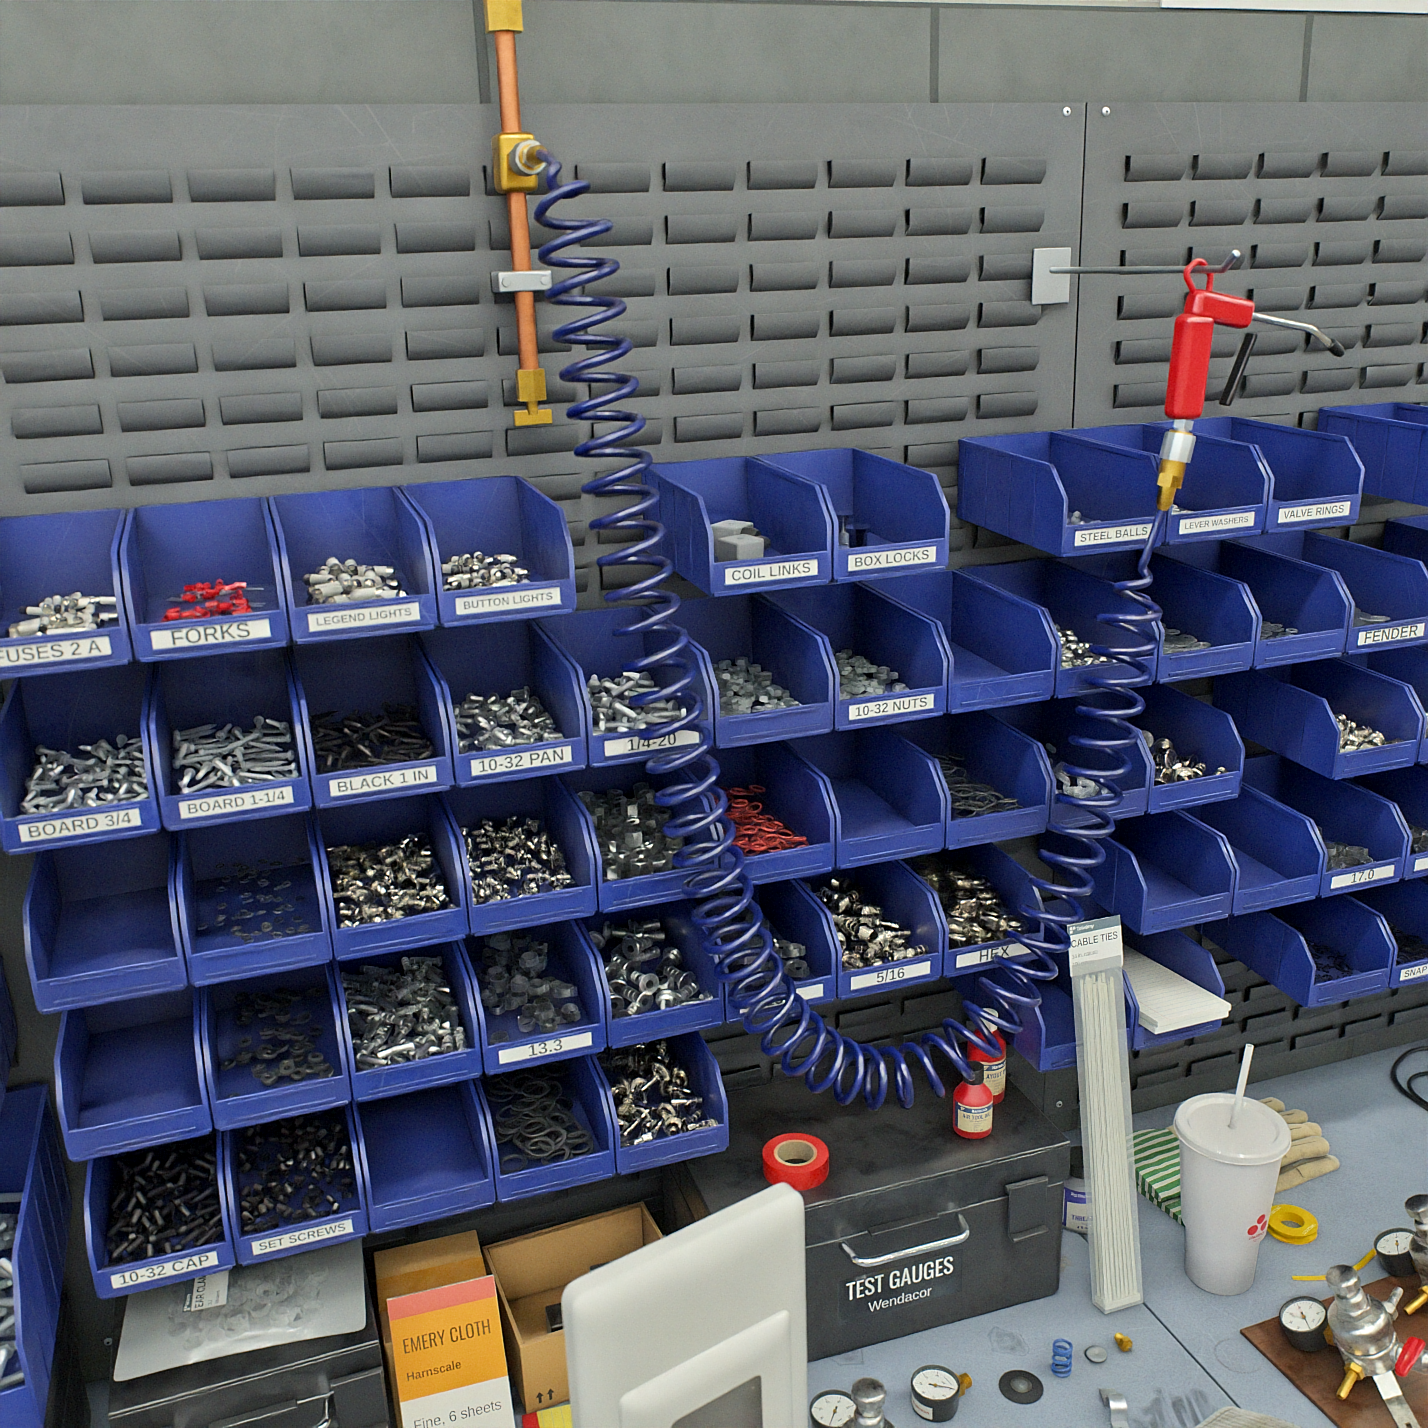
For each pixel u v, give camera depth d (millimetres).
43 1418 1036
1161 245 1369
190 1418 1152
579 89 1164
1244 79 1361
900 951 1279
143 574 1127
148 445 1121
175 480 1134
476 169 1144
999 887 1376
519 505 1220
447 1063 1146
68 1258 1293
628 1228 1451
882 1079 1227
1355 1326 1256
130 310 1084
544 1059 1176
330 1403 1185
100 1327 1323
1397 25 1400
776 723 1157
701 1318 936
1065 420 1388
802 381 1282
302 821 1237
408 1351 1242
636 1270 904
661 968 1282
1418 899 1566
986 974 1441
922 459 1340
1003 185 1297
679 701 1211
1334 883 1417
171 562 1141
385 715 1235
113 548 979
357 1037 1198
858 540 1187
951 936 1298
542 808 1309
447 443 1189
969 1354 1341
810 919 1282
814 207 1245
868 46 1233
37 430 1087
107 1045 1212
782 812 1314
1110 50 1308
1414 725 1400
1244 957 1544
